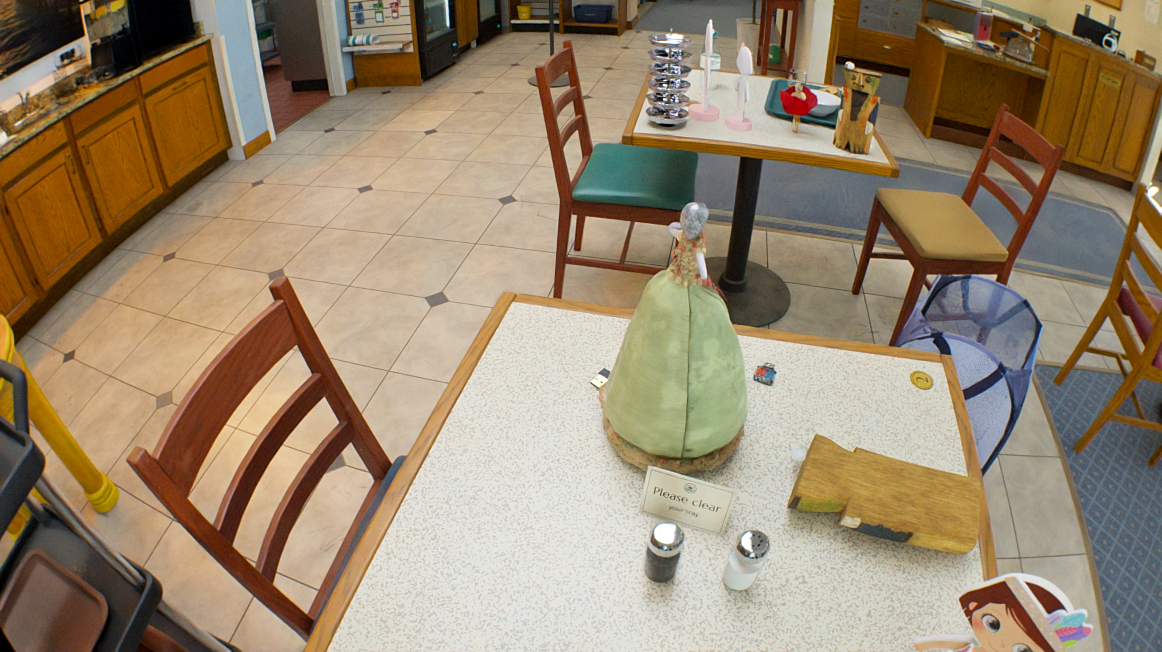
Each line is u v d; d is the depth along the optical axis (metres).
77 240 2.224
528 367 0.856
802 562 0.594
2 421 0.514
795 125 1.591
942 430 0.735
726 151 1.526
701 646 0.521
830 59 3.608
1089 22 2.996
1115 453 1.467
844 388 0.812
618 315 0.949
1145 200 1.237
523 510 0.662
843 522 0.591
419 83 4.435
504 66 4.818
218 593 1.191
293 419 0.846
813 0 3.439
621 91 4.200
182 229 2.720
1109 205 3.111
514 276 2.333
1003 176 3.303
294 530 1.388
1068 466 1.462
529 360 0.867
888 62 5.053
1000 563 1.241
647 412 0.655
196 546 1.294
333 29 4.050
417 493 0.675
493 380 0.834
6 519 0.426
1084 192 3.242
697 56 5.128
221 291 2.260
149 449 1.547
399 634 0.524
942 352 1.149
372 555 0.601
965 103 3.738
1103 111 3.108
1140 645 0.880
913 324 1.208
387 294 2.241
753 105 1.787
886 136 3.689
